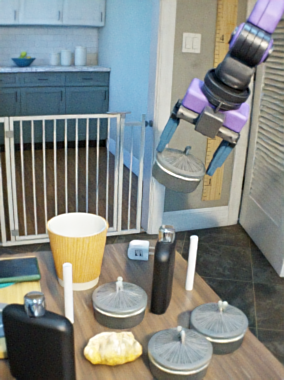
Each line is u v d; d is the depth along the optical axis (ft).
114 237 8.746
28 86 14.140
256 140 8.664
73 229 2.518
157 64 7.834
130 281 2.494
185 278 2.553
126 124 8.088
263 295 6.859
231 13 7.917
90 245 2.256
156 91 8.009
